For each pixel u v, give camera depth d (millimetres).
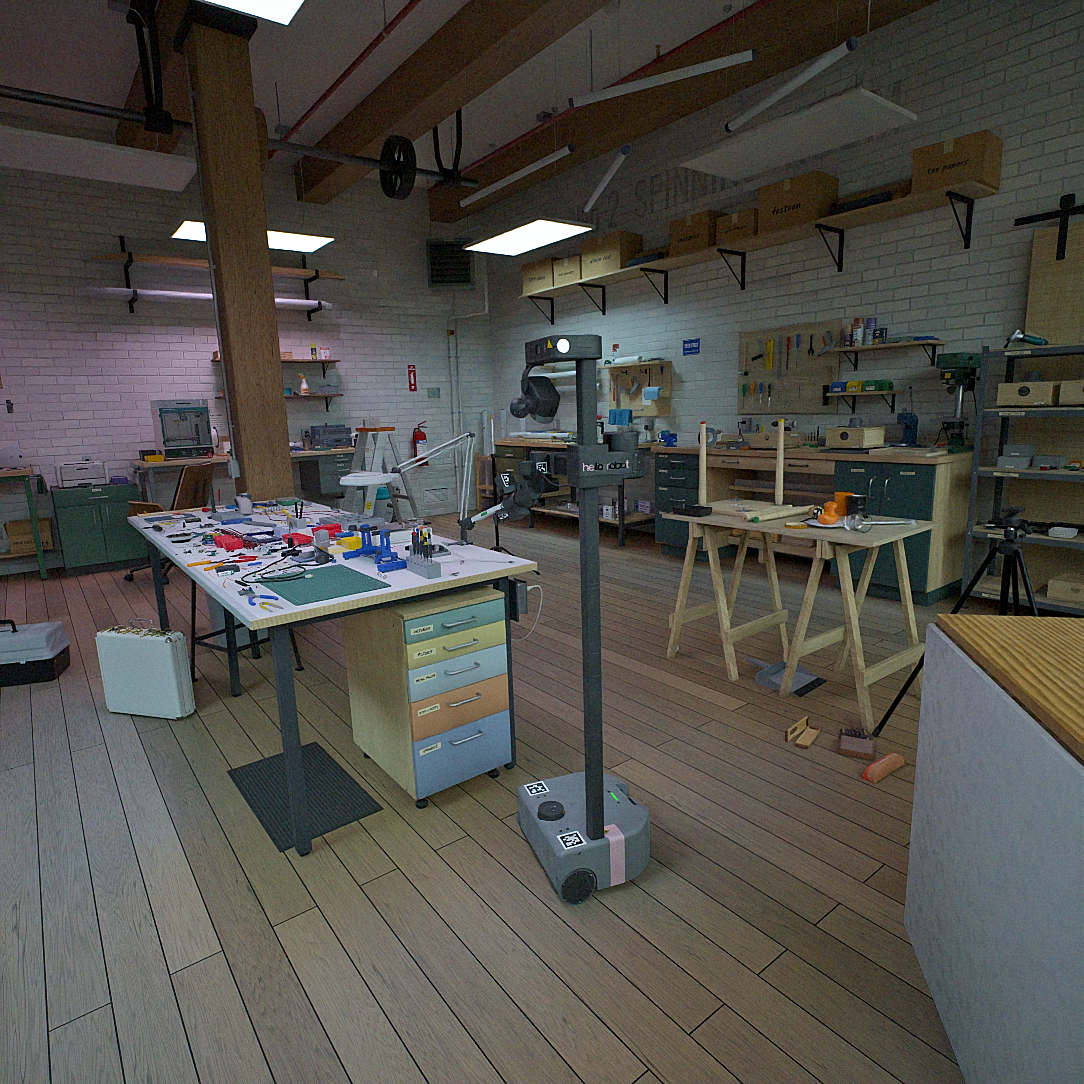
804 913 1678
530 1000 1459
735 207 5393
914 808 1558
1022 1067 1033
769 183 5133
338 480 6746
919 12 4180
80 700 3109
